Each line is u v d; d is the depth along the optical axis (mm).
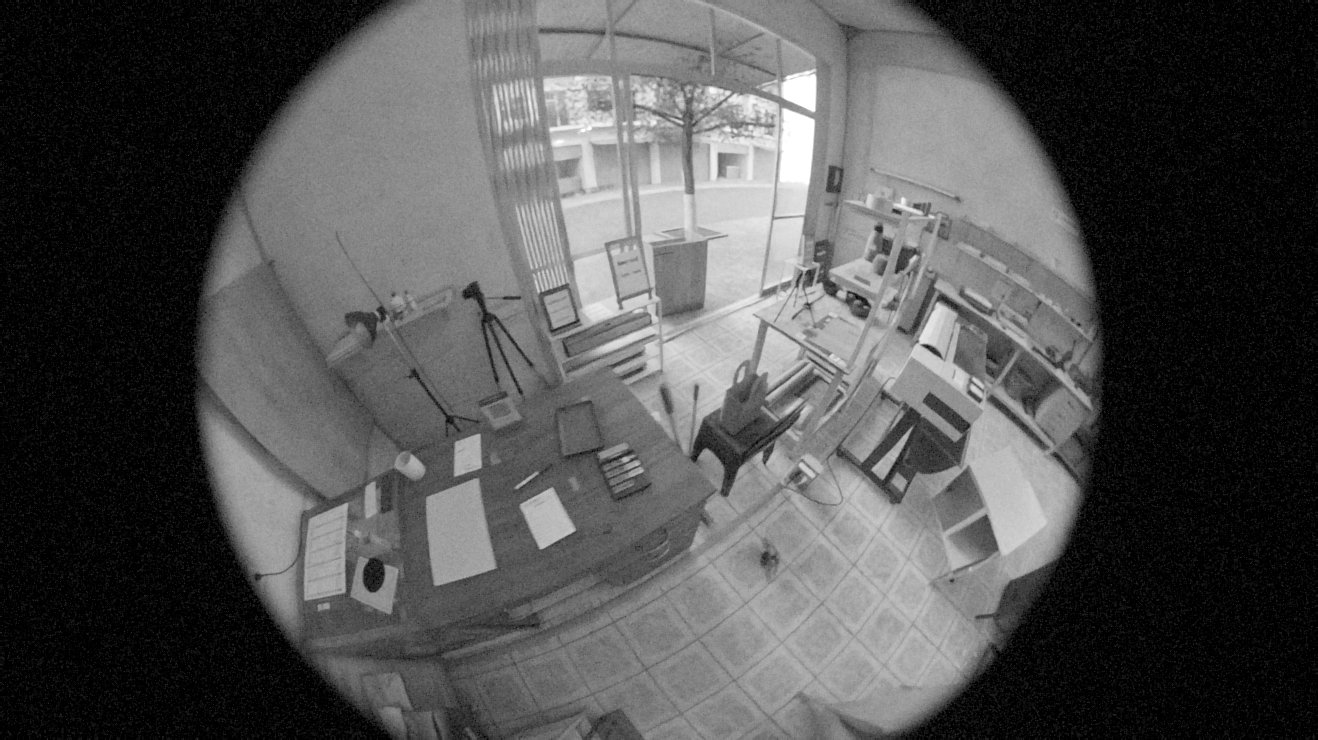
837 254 3340
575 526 640
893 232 2465
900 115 1550
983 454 1295
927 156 1588
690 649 903
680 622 1016
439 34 480
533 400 983
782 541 1275
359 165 692
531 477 741
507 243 1440
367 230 907
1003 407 1555
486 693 641
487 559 549
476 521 628
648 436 846
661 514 659
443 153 940
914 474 1297
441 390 1679
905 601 810
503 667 781
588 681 779
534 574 539
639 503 685
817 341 1217
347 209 772
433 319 1412
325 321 951
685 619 1026
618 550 592
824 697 564
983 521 872
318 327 931
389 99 581
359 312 840
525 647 889
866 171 2352
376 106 560
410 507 641
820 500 1417
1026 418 1199
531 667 807
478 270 1431
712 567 1223
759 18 1029
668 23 1359
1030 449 1098
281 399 569
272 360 544
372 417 1334
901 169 1954
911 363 940
